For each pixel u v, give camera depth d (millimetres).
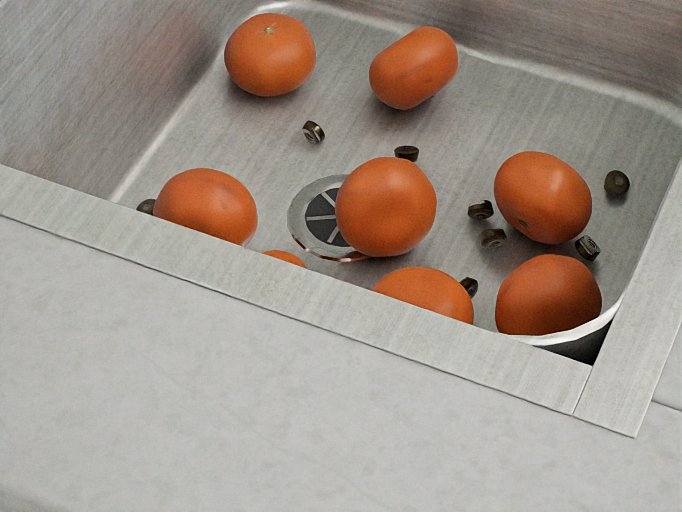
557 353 602
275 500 552
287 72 898
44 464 563
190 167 884
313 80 930
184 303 610
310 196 867
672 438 568
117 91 845
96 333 601
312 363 591
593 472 559
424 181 815
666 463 561
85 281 618
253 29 904
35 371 590
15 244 631
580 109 912
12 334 601
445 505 550
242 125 906
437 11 937
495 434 569
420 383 584
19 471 561
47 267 623
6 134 756
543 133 899
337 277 831
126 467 562
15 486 558
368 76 931
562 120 906
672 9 868
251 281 615
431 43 876
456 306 772
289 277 616
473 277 830
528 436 569
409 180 809
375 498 552
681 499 551
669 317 601
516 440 568
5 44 735
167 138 899
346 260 838
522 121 906
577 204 811
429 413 576
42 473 560
